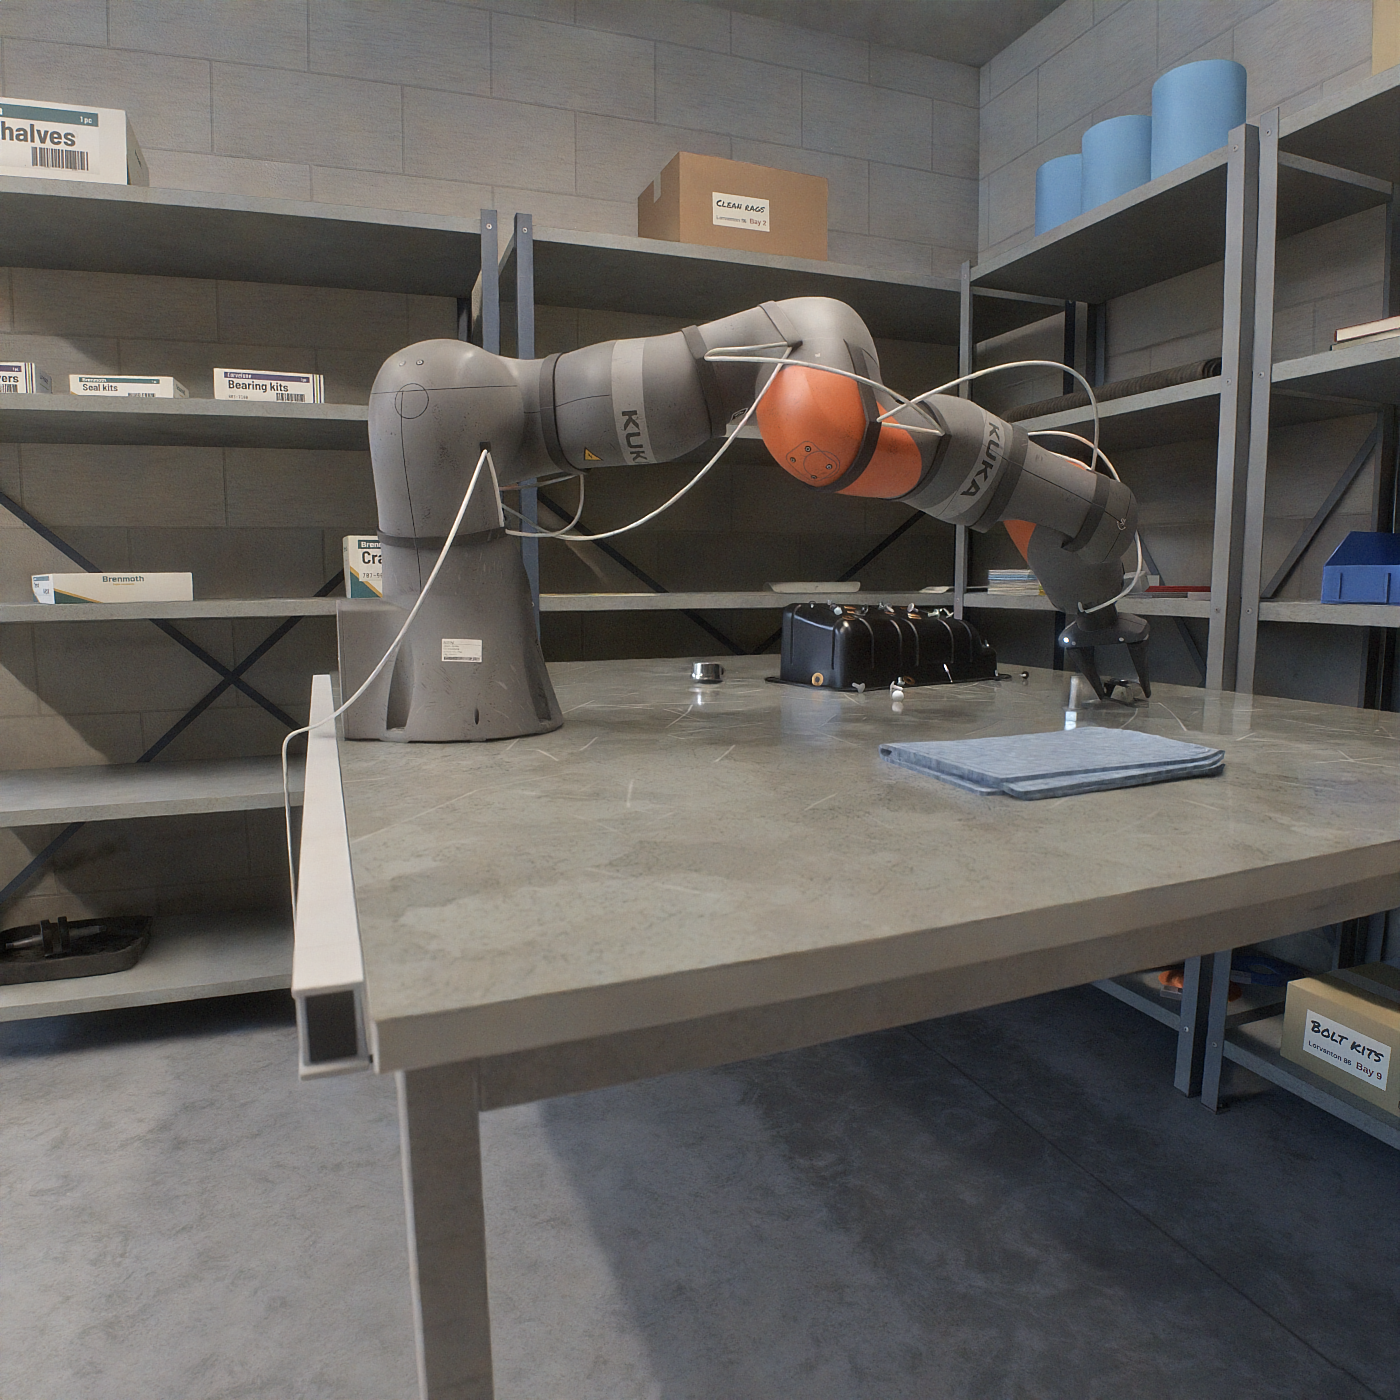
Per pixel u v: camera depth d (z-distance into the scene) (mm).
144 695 2269
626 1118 1714
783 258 2182
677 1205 1467
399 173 2326
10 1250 1324
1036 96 2630
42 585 1909
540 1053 406
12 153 1707
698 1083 1836
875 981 457
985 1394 1100
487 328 1970
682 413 991
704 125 2580
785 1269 1323
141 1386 1097
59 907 2254
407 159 2328
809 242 2298
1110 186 1919
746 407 1056
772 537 2798
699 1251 1362
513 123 2405
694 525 2710
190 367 2218
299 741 2408
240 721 2353
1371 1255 1307
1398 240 1690
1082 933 506
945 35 2677
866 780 812
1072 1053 1934
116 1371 1118
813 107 2683
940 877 546
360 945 484
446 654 1016
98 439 2075
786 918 481
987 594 2280
